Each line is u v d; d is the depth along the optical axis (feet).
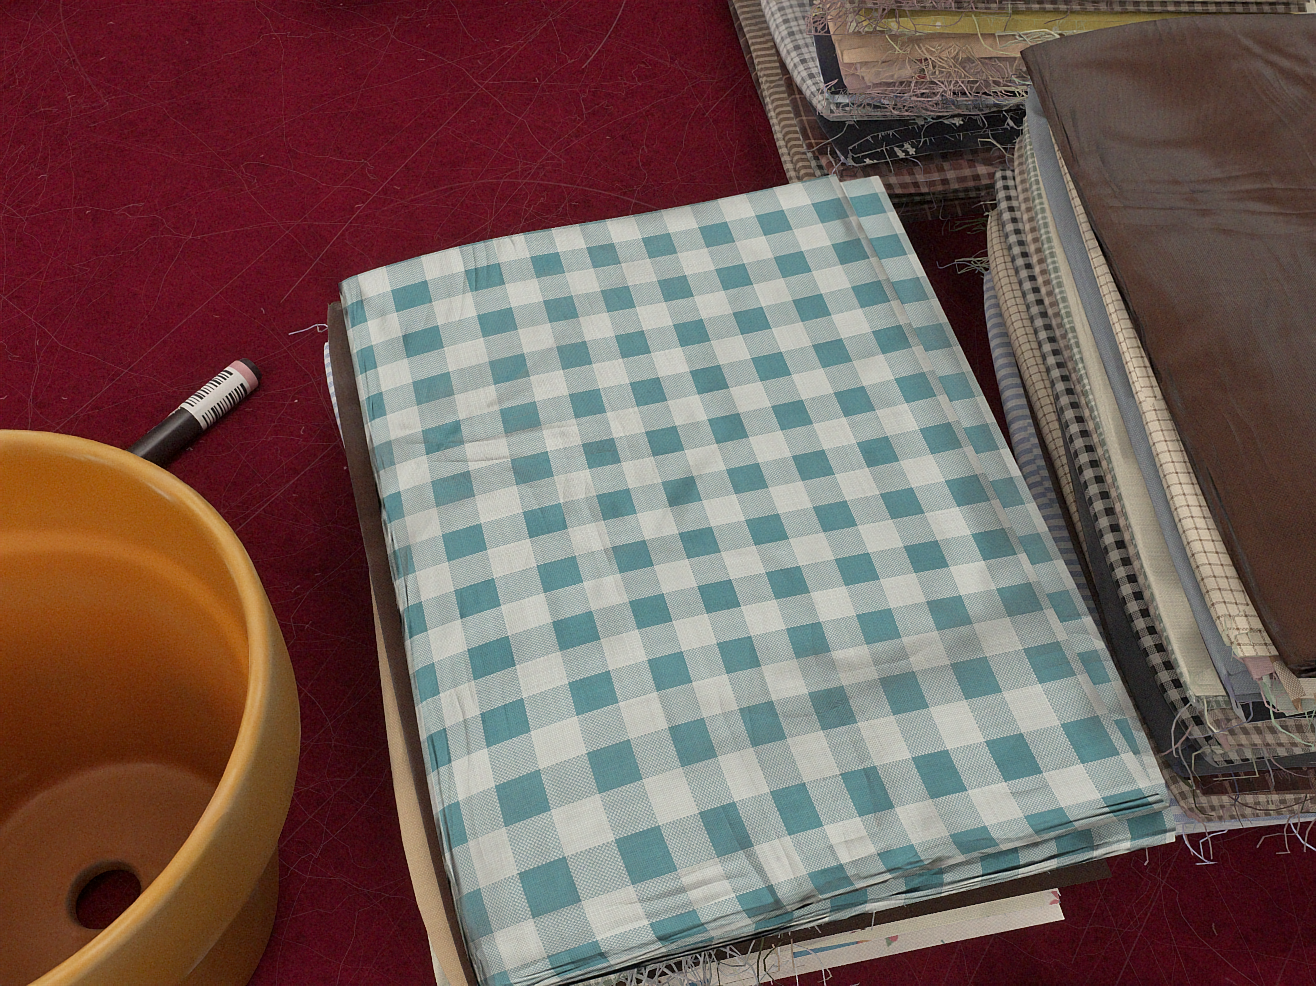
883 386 1.248
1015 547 1.142
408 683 1.120
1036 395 1.449
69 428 1.612
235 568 1.000
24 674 1.234
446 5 2.064
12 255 1.770
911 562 1.127
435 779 1.032
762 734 1.025
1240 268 1.179
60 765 1.314
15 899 1.258
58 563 1.151
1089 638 1.107
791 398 1.239
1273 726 1.131
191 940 0.923
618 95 1.949
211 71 1.977
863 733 1.031
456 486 1.180
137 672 1.243
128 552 1.133
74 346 1.684
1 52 1.999
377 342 1.279
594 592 1.103
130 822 1.297
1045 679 1.062
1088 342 1.301
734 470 1.190
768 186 1.843
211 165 1.866
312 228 1.799
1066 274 1.351
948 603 1.102
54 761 1.309
